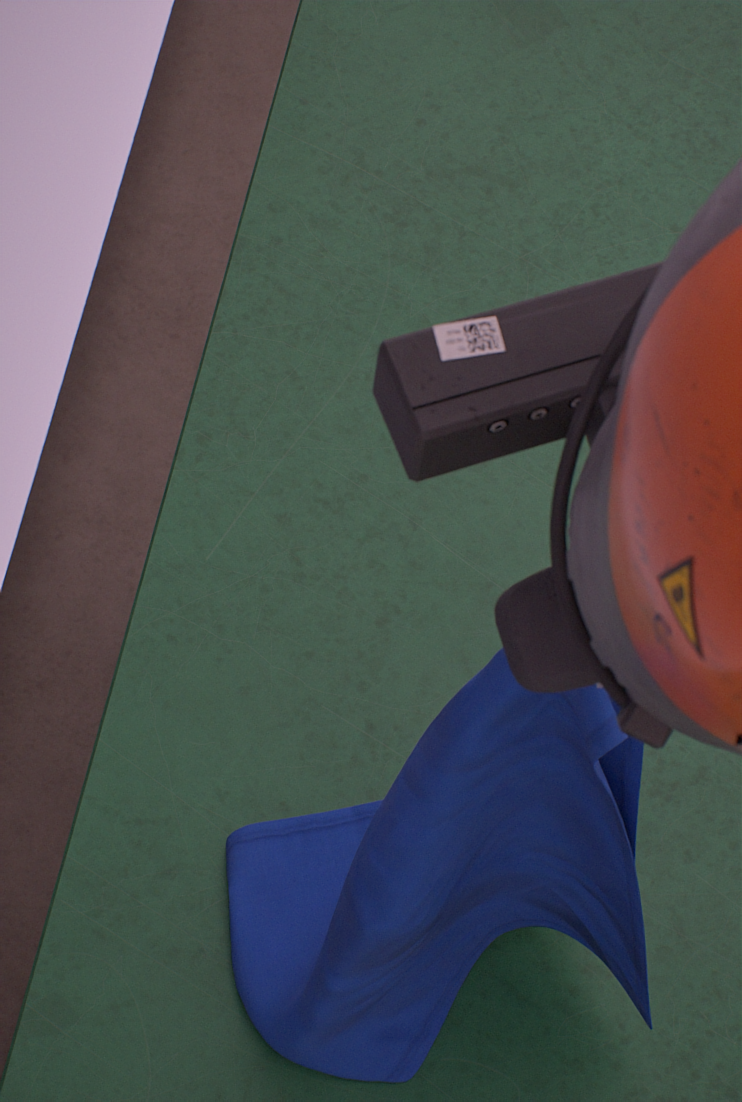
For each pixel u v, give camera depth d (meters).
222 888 1.025
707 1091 0.993
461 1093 0.987
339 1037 0.968
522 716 0.839
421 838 0.879
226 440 1.132
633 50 1.259
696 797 1.057
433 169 1.215
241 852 1.024
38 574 2.030
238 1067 0.988
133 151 2.249
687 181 1.220
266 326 1.164
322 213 1.199
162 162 2.245
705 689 0.483
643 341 0.497
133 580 2.032
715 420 0.457
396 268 1.185
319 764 1.055
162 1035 0.993
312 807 1.045
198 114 2.274
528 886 0.972
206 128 2.267
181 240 2.204
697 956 1.021
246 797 1.045
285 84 1.237
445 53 1.252
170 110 2.275
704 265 0.482
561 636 0.661
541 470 1.133
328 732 1.062
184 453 1.128
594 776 0.851
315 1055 0.971
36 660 1.991
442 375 0.649
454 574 1.104
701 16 1.273
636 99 1.244
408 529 1.114
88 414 2.109
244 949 1.003
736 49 1.263
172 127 2.265
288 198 1.202
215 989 1.003
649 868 1.039
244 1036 0.994
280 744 1.058
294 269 1.181
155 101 2.279
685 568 0.465
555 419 0.660
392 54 1.250
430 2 1.268
